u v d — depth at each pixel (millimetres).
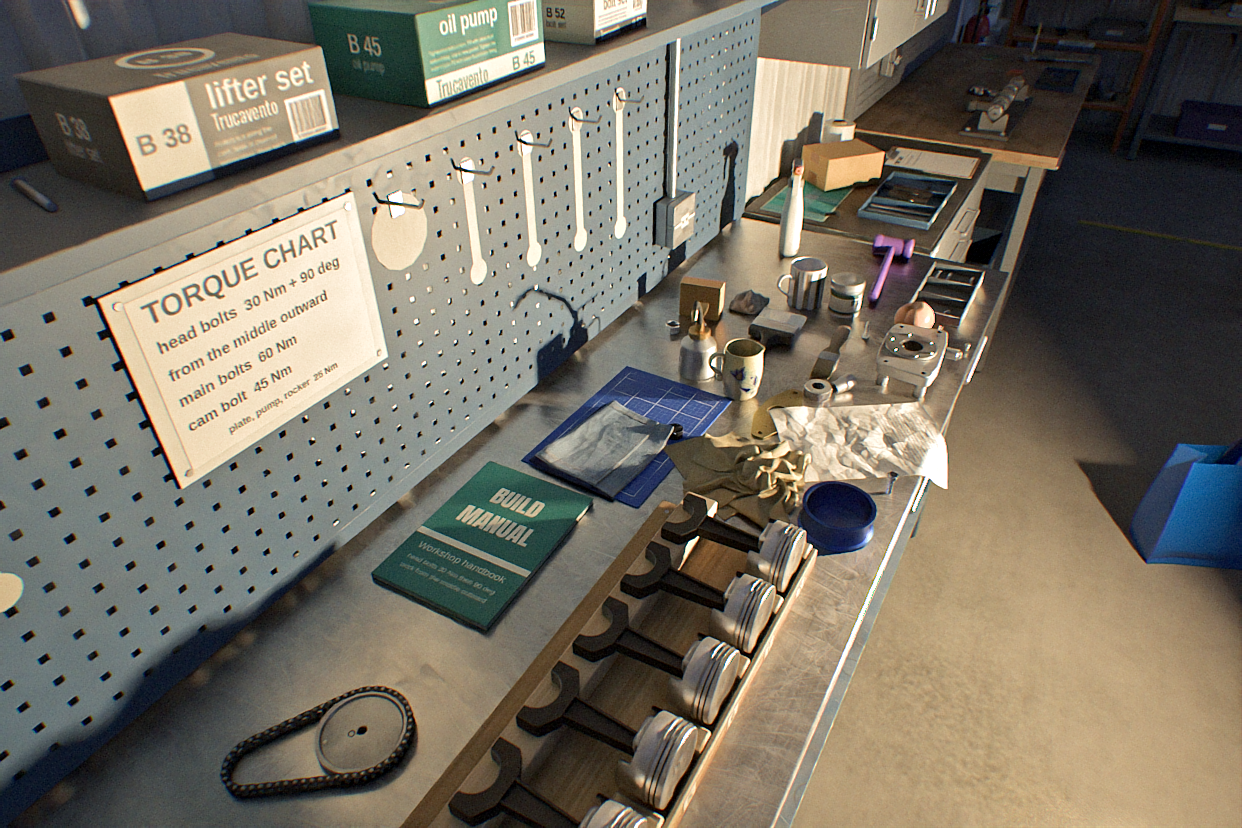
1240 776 1852
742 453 1367
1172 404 3063
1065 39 5310
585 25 1074
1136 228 4436
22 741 853
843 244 2133
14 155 689
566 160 1422
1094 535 2494
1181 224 4476
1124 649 2144
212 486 969
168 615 968
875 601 2030
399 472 1272
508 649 1073
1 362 728
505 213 1314
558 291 1529
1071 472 2741
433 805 885
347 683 1032
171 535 939
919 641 2171
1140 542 2428
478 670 1046
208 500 970
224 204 646
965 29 4488
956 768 1874
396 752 935
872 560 1200
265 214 922
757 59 2150
